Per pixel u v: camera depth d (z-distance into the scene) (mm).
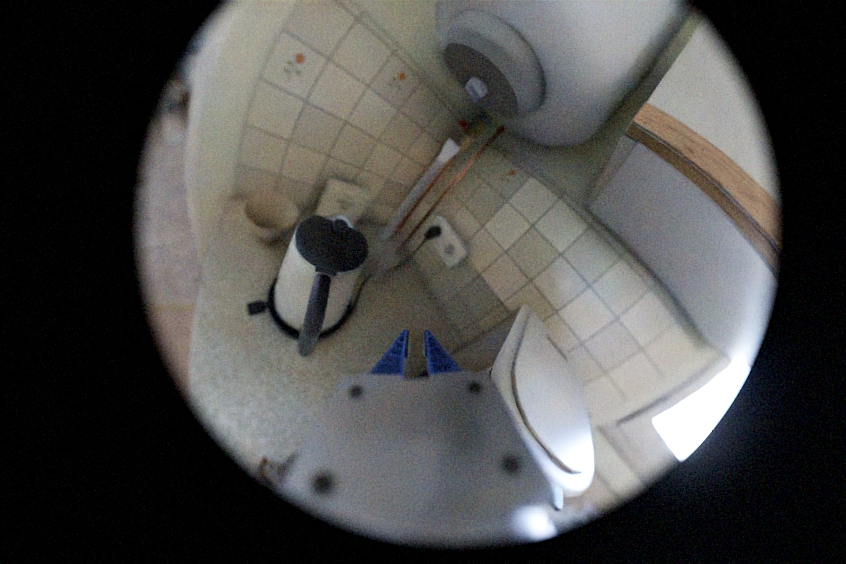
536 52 145
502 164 507
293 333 206
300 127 287
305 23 153
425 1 226
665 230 153
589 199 321
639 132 103
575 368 204
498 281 461
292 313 196
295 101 244
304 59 199
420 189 561
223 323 133
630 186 170
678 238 135
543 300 387
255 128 220
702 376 137
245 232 251
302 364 192
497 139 542
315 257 177
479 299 483
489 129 566
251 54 133
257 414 93
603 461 180
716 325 112
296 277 177
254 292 205
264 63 159
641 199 165
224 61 108
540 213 426
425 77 375
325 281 178
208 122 144
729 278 74
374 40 246
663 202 130
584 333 316
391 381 55
